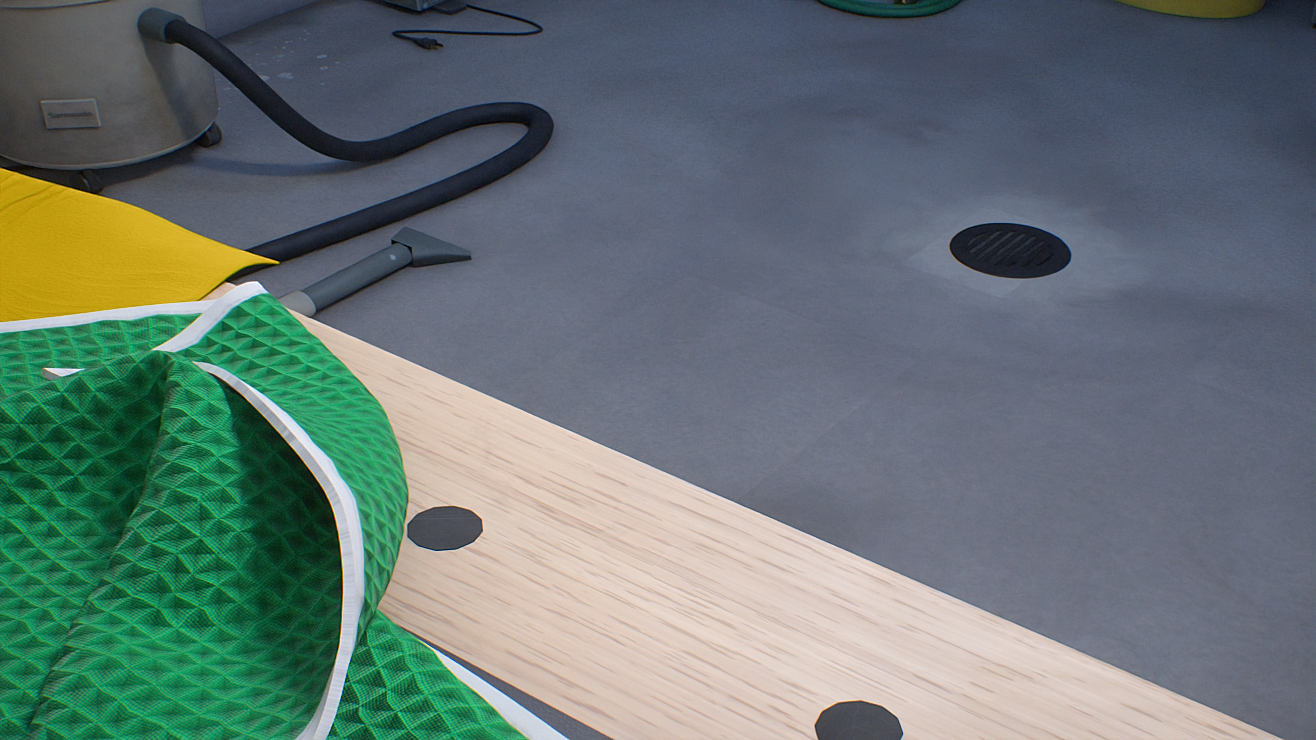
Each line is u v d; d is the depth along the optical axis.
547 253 2.147
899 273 2.116
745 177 2.326
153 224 0.562
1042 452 1.807
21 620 0.390
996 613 1.594
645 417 1.852
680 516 0.437
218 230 2.186
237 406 0.414
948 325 2.016
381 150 2.324
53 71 2.112
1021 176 2.340
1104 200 2.284
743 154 2.384
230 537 0.391
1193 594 1.619
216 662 0.372
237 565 0.388
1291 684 1.518
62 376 0.430
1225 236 2.206
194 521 0.391
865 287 2.087
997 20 2.809
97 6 2.070
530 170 2.336
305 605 0.388
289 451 0.416
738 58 2.663
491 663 0.391
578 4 2.843
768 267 2.124
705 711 0.379
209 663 0.371
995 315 2.036
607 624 0.403
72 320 0.505
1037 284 2.096
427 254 2.103
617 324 2.009
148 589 0.384
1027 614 1.593
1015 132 2.455
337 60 2.640
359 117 2.470
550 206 2.250
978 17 2.819
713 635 0.400
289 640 0.378
